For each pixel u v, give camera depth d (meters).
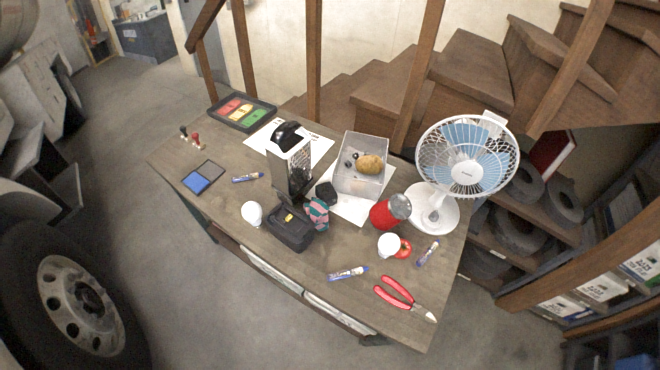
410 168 0.870
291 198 0.691
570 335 0.968
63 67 2.110
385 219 0.628
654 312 0.418
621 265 0.577
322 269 0.627
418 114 0.833
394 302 0.558
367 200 0.774
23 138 0.898
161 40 3.468
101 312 0.794
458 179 0.526
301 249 0.634
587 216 0.915
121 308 1.031
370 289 0.593
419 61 0.617
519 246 0.968
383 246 0.566
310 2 0.654
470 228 1.114
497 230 1.067
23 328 0.310
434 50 1.351
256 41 2.130
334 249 0.666
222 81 2.927
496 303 1.260
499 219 1.067
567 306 0.949
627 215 0.610
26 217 0.716
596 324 0.786
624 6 0.374
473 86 0.606
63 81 1.929
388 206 0.599
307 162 0.661
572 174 1.218
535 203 0.848
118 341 0.828
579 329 0.913
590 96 0.386
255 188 0.794
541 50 0.411
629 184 0.636
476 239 1.101
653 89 0.225
